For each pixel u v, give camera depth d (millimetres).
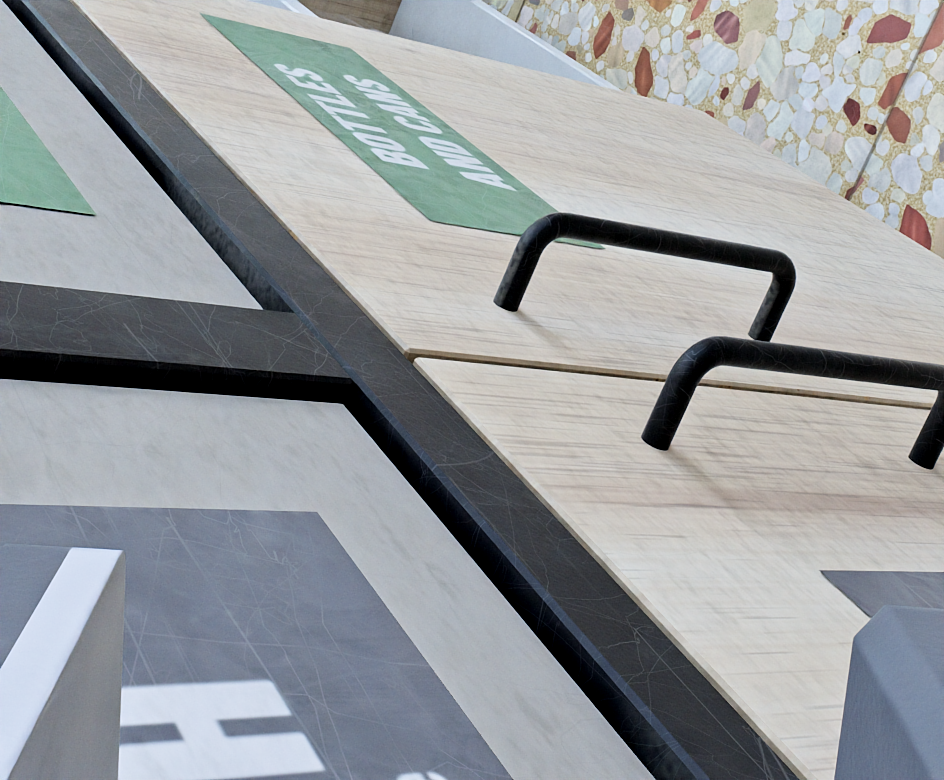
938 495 581
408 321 549
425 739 339
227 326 490
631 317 645
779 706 396
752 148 1104
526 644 391
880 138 1172
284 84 792
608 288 671
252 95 753
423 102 869
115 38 759
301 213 616
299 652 351
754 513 503
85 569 93
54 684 80
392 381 495
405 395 489
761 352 531
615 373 579
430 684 358
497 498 446
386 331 537
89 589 91
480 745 344
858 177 1181
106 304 473
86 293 475
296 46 881
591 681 386
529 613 408
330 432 460
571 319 615
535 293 629
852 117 1196
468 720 351
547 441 496
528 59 1328
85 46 727
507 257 660
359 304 552
